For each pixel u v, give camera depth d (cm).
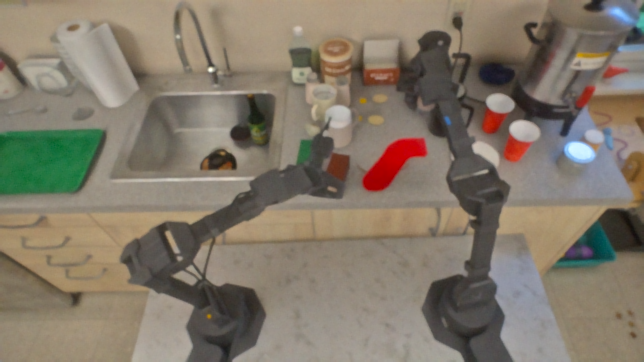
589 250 194.1
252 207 78.0
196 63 151.2
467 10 132.3
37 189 123.4
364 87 145.2
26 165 129.6
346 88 133.1
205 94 147.6
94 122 140.8
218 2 131.8
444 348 102.5
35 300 183.3
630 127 150.1
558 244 142.6
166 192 120.9
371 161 124.3
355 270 116.3
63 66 147.2
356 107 139.1
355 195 116.9
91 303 197.1
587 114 131.7
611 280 191.7
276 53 147.1
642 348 173.4
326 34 140.5
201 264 119.8
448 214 127.7
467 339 102.6
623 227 207.5
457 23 131.9
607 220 210.4
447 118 85.4
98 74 134.1
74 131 136.2
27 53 149.1
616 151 143.6
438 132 127.2
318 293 112.7
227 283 114.8
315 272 116.5
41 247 140.9
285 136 132.5
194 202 118.2
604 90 146.7
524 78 116.6
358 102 140.6
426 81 86.4
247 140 155.7
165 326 109.3
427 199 114.9
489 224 81.3
